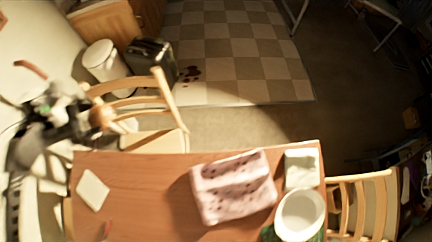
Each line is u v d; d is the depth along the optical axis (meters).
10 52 0.414
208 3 2.180
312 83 1.645
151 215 0.540
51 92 0.202
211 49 1.799
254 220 0.538
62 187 0.815
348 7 2.499
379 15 2.494
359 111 1.516
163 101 0.756
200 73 1.669
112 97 1.568
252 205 0.555
